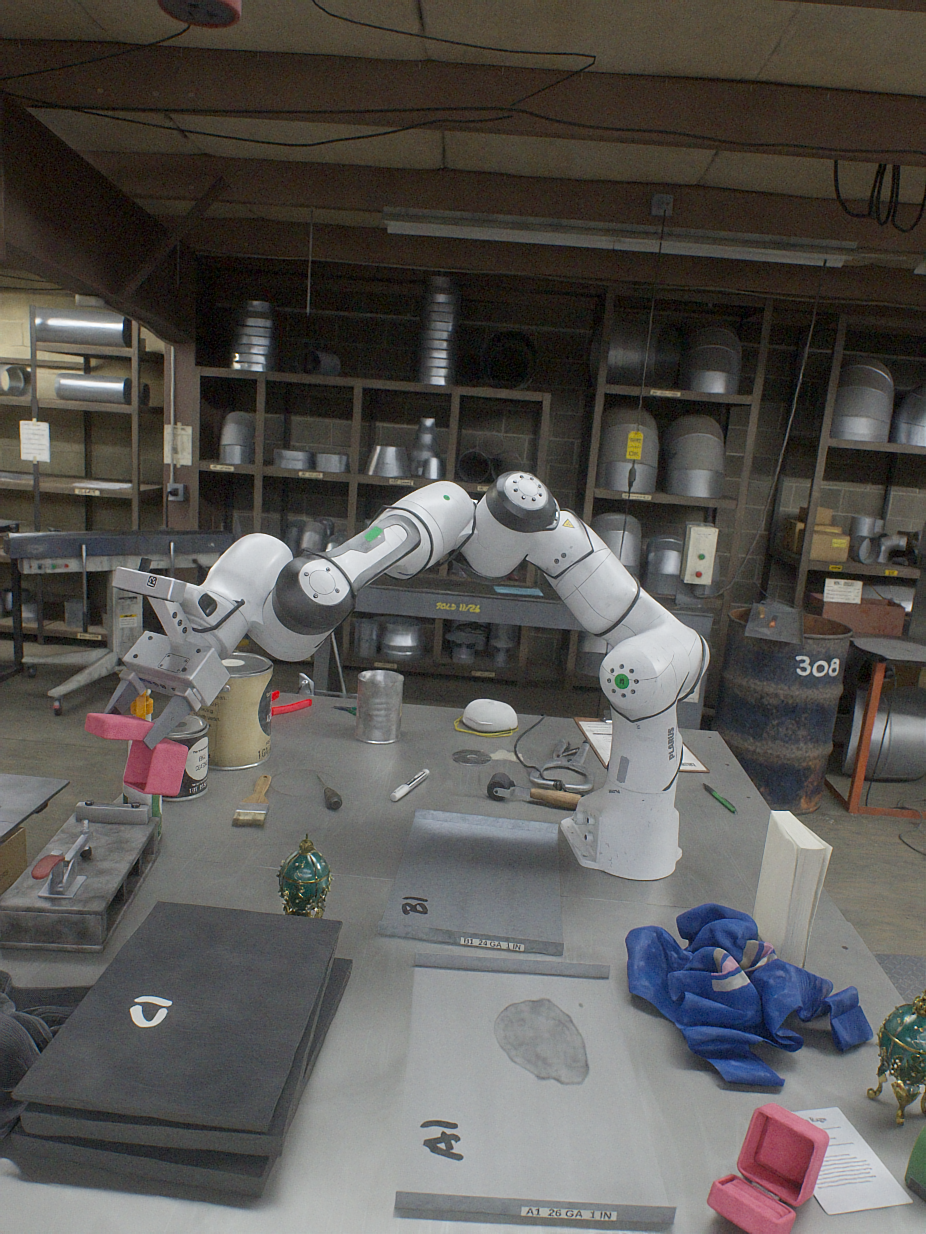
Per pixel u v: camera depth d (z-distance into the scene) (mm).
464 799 1623
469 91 3254
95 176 4102
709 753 1963
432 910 1244
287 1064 842
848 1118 908
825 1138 801
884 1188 821
